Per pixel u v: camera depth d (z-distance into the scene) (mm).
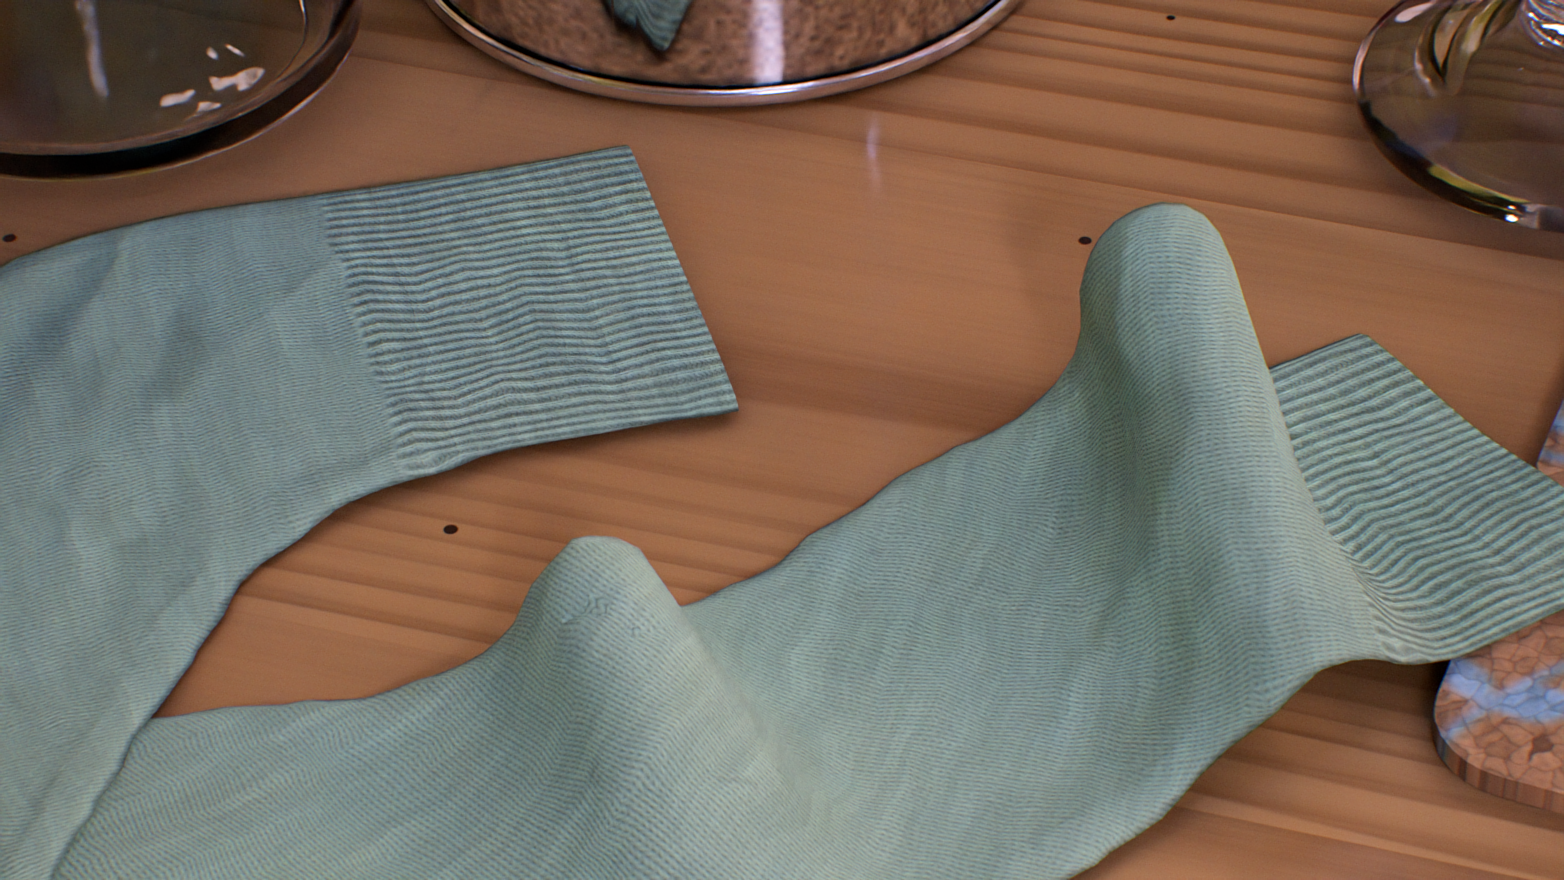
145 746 485
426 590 510
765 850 457
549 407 533
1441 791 478
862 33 588
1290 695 472
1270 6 609
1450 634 492
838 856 463
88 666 496
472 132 588
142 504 520
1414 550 507
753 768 464
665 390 535
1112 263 511
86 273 557
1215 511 484
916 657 495
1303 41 602
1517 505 510
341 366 539
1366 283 555
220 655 501
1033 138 584
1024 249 563
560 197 569
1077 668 491
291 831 471
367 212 567
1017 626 499
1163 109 589
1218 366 494
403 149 585
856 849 466
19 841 465
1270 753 484
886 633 498
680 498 523
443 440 528
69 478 525
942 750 482
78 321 549
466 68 601
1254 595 477
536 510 521
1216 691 477
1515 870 468
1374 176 575
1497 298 552
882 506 518
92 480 524
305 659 500
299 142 587
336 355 541
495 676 485
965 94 593
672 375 537
